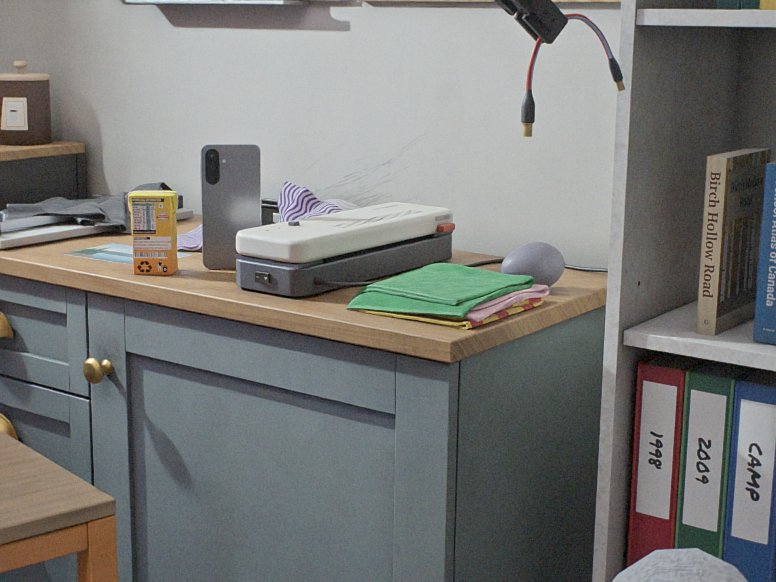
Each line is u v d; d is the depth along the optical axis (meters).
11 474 1.210
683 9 1.291
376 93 1.918
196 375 1.601
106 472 1.723
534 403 1.521
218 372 1.566
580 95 1.720
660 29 1.373
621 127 1.349
